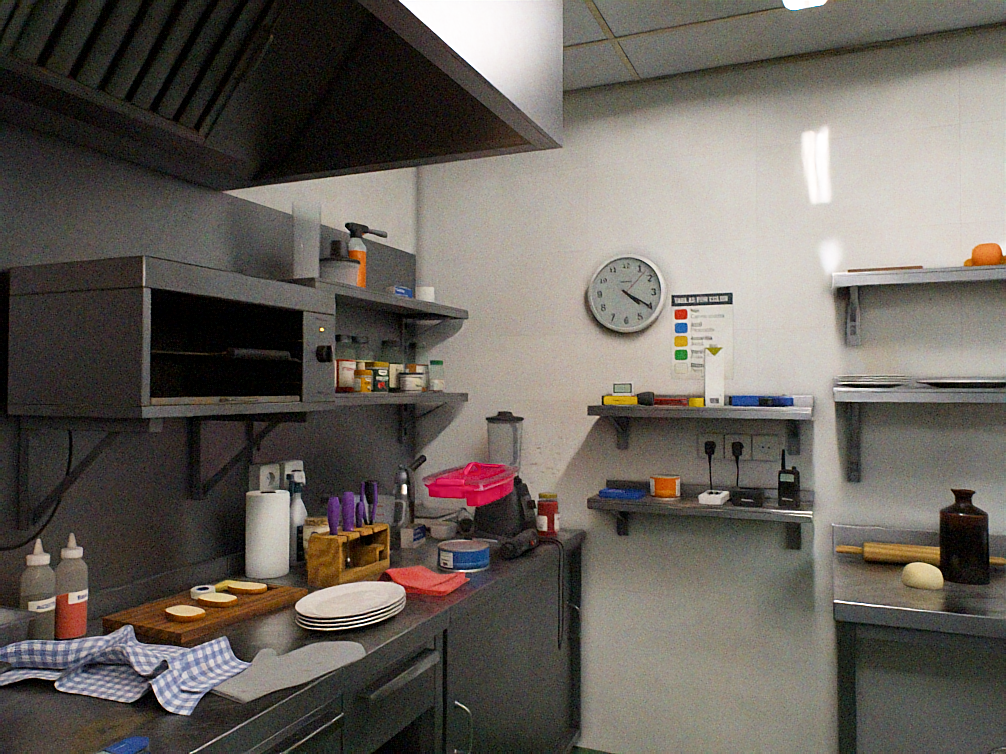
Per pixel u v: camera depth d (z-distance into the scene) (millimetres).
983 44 2354
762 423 2585
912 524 2403
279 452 2342
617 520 2759
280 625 1665
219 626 1636
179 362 1934
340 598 1756
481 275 3009
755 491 2380
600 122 2831
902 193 2433
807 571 2520
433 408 3081
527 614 2326
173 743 1111
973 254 2183
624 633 2756
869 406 2458
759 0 2195
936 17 2292
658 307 2690
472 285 3024
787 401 2358
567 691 2747
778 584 2554
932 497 2383
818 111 2536
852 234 2488
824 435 2508
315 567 1998
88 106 1540
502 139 1731
